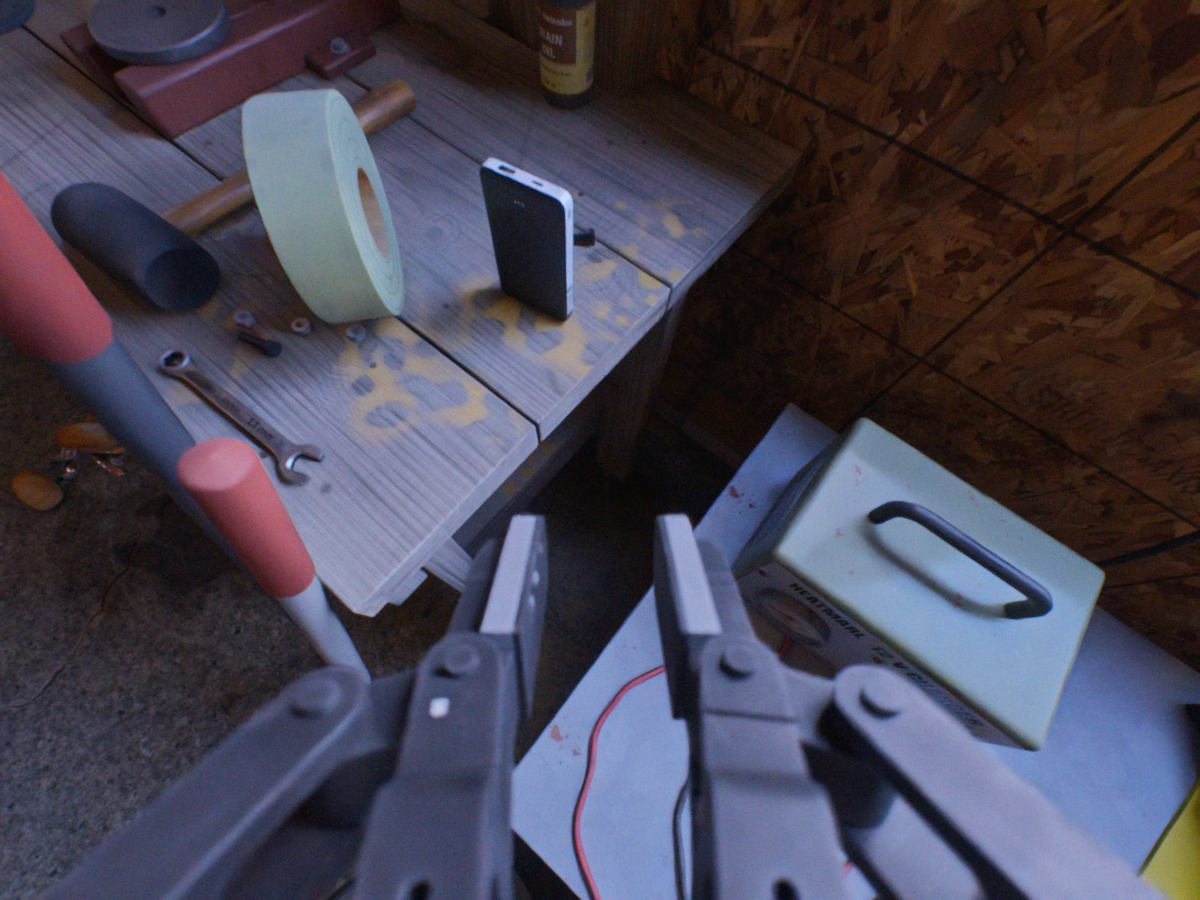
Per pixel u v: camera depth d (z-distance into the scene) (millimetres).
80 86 525
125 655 1011
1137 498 585
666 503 1195
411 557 356
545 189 325
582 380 417
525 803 464
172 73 472
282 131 300
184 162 490
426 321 430
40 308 185
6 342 1278
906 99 455
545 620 1077
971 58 408
